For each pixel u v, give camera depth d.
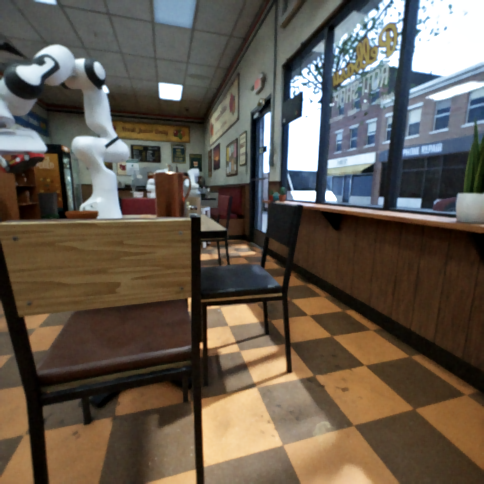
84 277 0.585
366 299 1.988
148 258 0.616
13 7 3.841
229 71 5.698
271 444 0.993
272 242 3.732
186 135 9.455
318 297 2.371
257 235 4.530
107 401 1.181
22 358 0.597
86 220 0.562
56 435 1.016
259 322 1.906
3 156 5.404
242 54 4.746
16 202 5.603
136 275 0.619
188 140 9.503
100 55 5.200
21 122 6.666
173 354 0.752
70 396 0.666
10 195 5.552
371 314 1.939
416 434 1.044
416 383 1.322
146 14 3.958
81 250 0.566
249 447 0.980
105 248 0.579
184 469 0.900
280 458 0.942
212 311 2.067
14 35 4.551
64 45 4.842
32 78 0.885
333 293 2.383
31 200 6.487
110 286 0.608
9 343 1.607
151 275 0.630
